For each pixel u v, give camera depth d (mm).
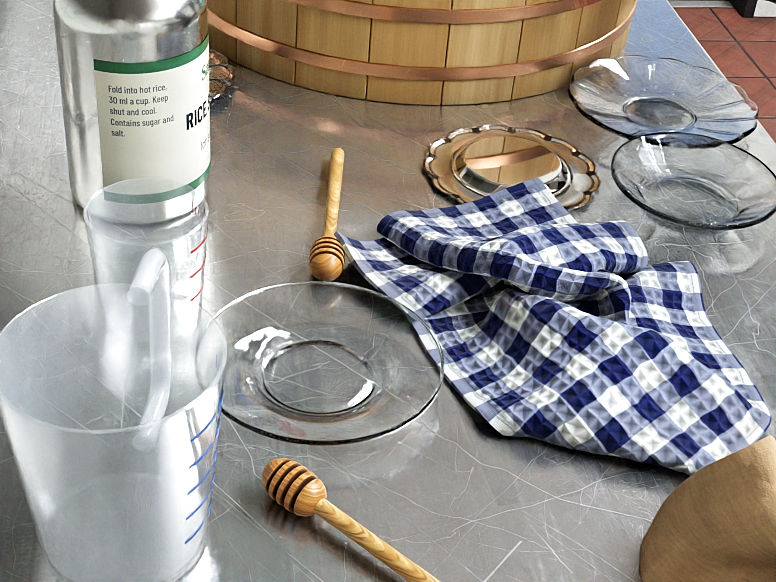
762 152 942
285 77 975
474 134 929
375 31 927
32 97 929
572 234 762
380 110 952
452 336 728
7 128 890
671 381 667
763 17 3339
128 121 751
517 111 967
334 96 965
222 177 857
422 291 742
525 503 627
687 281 772
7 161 854
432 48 934
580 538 611
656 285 763
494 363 702
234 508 610
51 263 763
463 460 649
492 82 963
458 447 657
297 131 917
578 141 935
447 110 960
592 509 627
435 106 964
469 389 688
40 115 908
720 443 659
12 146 870
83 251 775
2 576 566
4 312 721
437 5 913
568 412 653
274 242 798
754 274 808
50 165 854
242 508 611
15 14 1042
